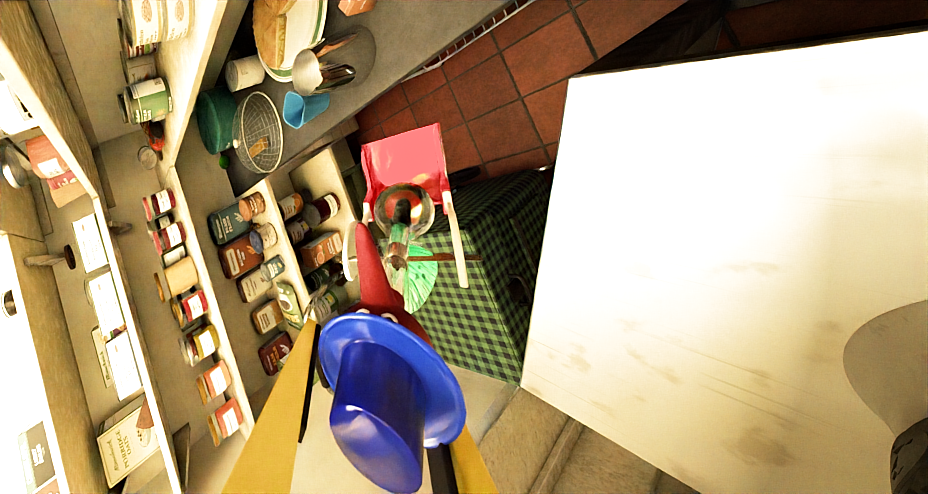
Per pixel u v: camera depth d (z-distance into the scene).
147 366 0.756
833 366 0.199
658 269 0.255
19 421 0.844
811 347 0.204
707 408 0.251
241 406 0.789
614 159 0.261
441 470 0.063
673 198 0.239
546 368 0.351
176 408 0.984
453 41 0.367
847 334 0.192
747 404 0.233
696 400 0.255
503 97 0.875
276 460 0.060
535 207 0.703
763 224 0.208
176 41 0.471
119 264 0.807
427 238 0.677
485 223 0.617
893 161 0.168
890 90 0.165
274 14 0.613
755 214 0.209
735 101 0.205
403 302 0.092
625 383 0.293
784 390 0.217
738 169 0.211
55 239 0.971
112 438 0.809
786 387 0.216
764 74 0.194
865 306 0.185
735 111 0.206
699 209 0.229
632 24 0.641
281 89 0.719
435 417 0.065
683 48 0.338
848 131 0.177
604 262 0.284
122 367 0.730
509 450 0.583
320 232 1.220
